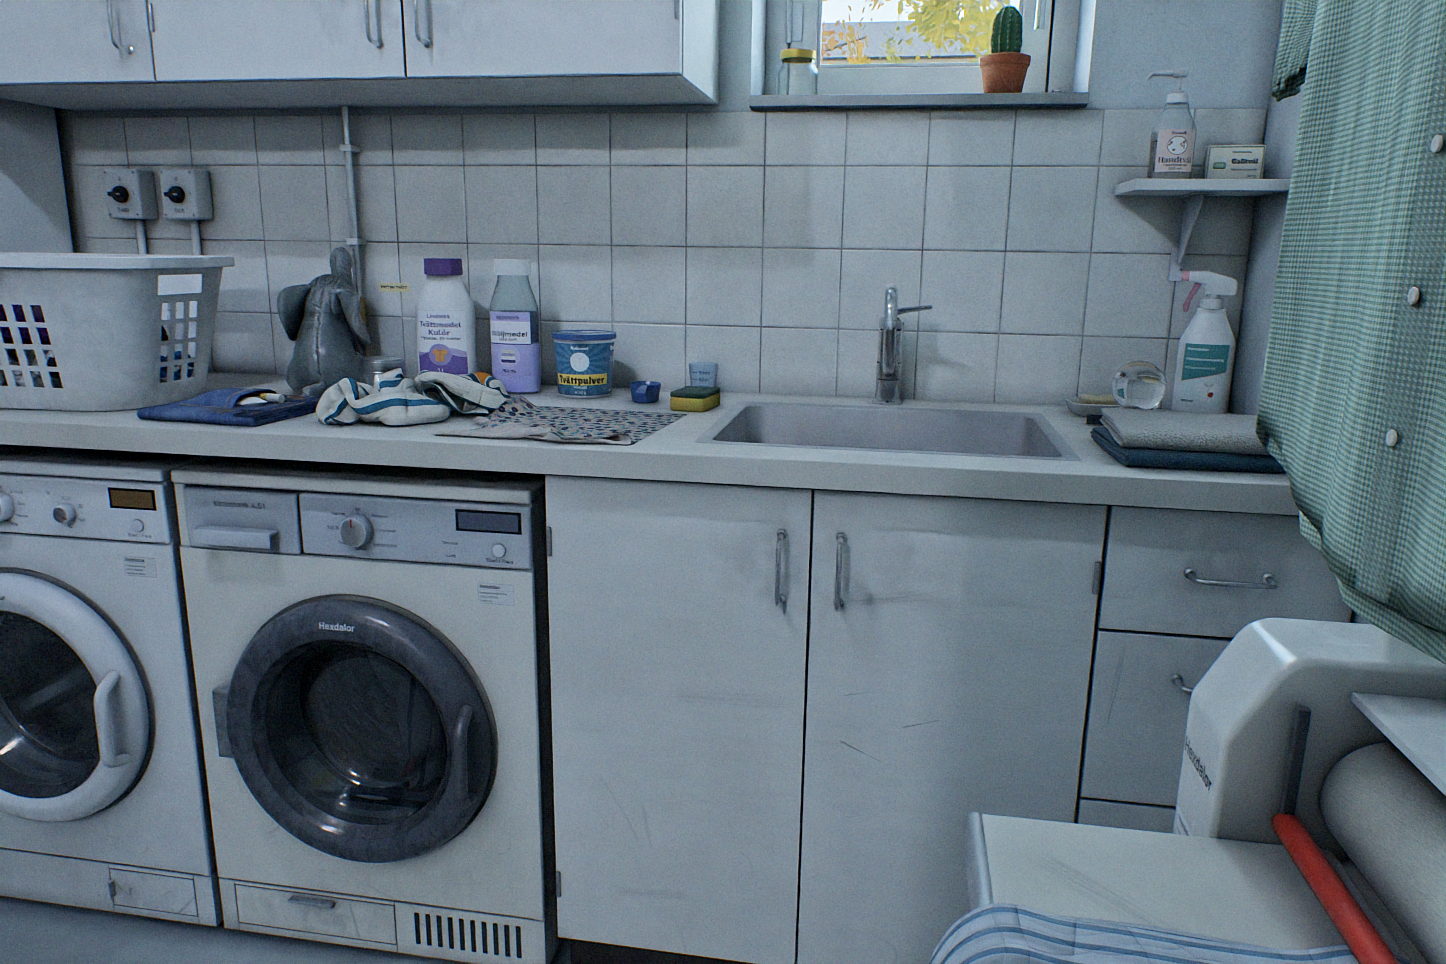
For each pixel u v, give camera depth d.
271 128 1.996
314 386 1.746
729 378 1.948
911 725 1.409
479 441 1.420
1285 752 0.671
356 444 1.432
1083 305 1.805
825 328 1.895
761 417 1.815
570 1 1.534
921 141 1.791
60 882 1.778
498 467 1.401
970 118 1.768
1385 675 0.649
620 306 1.954
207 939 1.729
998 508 1.320
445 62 1.588
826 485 1.325
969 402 1.866
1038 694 1.367
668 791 1.501
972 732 1.396
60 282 1.528
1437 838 0.556
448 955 1.664
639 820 1.521
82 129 2.068
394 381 1.574
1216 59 1.687
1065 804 1.396
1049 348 1.832
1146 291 1.782
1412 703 0.639
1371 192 0.651
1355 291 0.667
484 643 1.518
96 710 1.561
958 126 1.775
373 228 2.006
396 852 1.575
